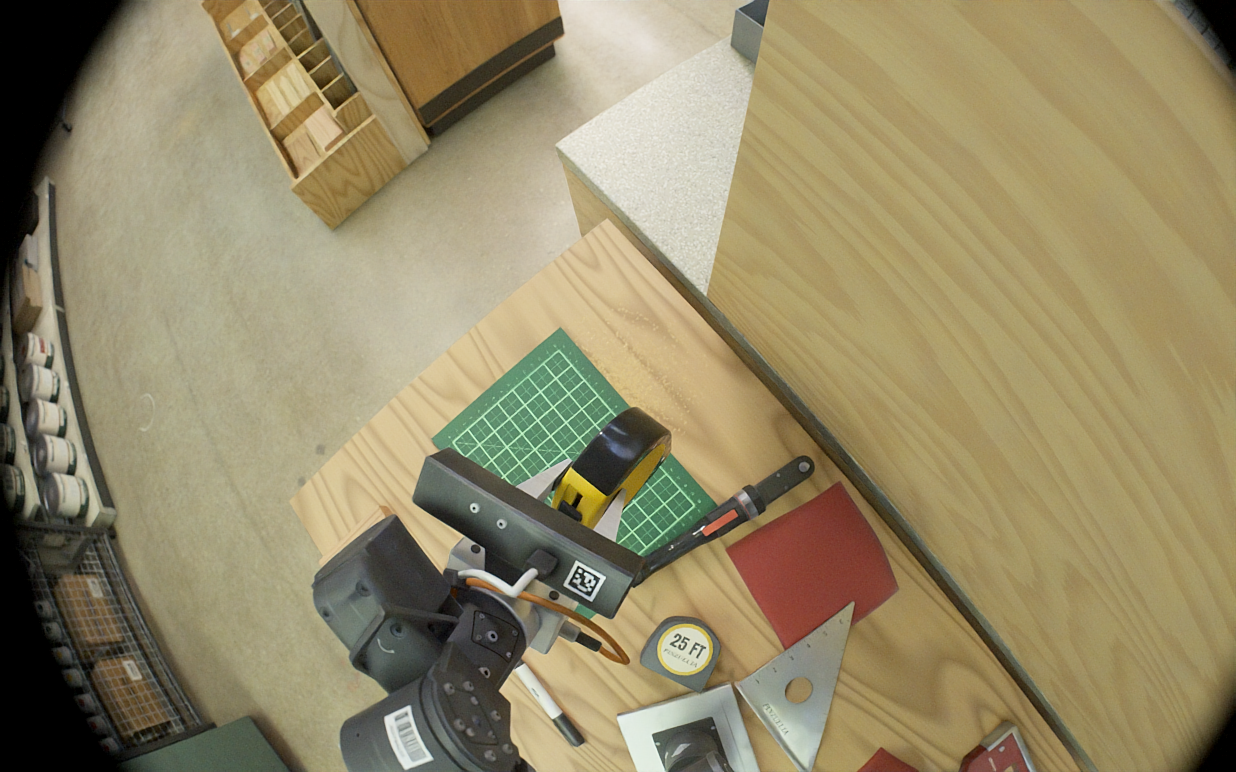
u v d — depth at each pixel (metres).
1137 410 0.252
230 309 1.725
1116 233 0.202
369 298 1.727
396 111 1.577
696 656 0.645
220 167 1.855
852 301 0.472
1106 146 0.177
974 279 0.321
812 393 0.702
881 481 0.703
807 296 0.535
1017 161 0.230
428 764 0.181
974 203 0.277
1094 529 0.353
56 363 1.565
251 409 1.654
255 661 1.484
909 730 0.660
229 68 1.982
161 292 1.746
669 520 0.718
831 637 0.683
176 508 1.580
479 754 0.192
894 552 0.711
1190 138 0.134
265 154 1.857
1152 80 0.134
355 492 0.724
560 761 0.656
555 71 1.898
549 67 1.903
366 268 1.748
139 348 1.699
